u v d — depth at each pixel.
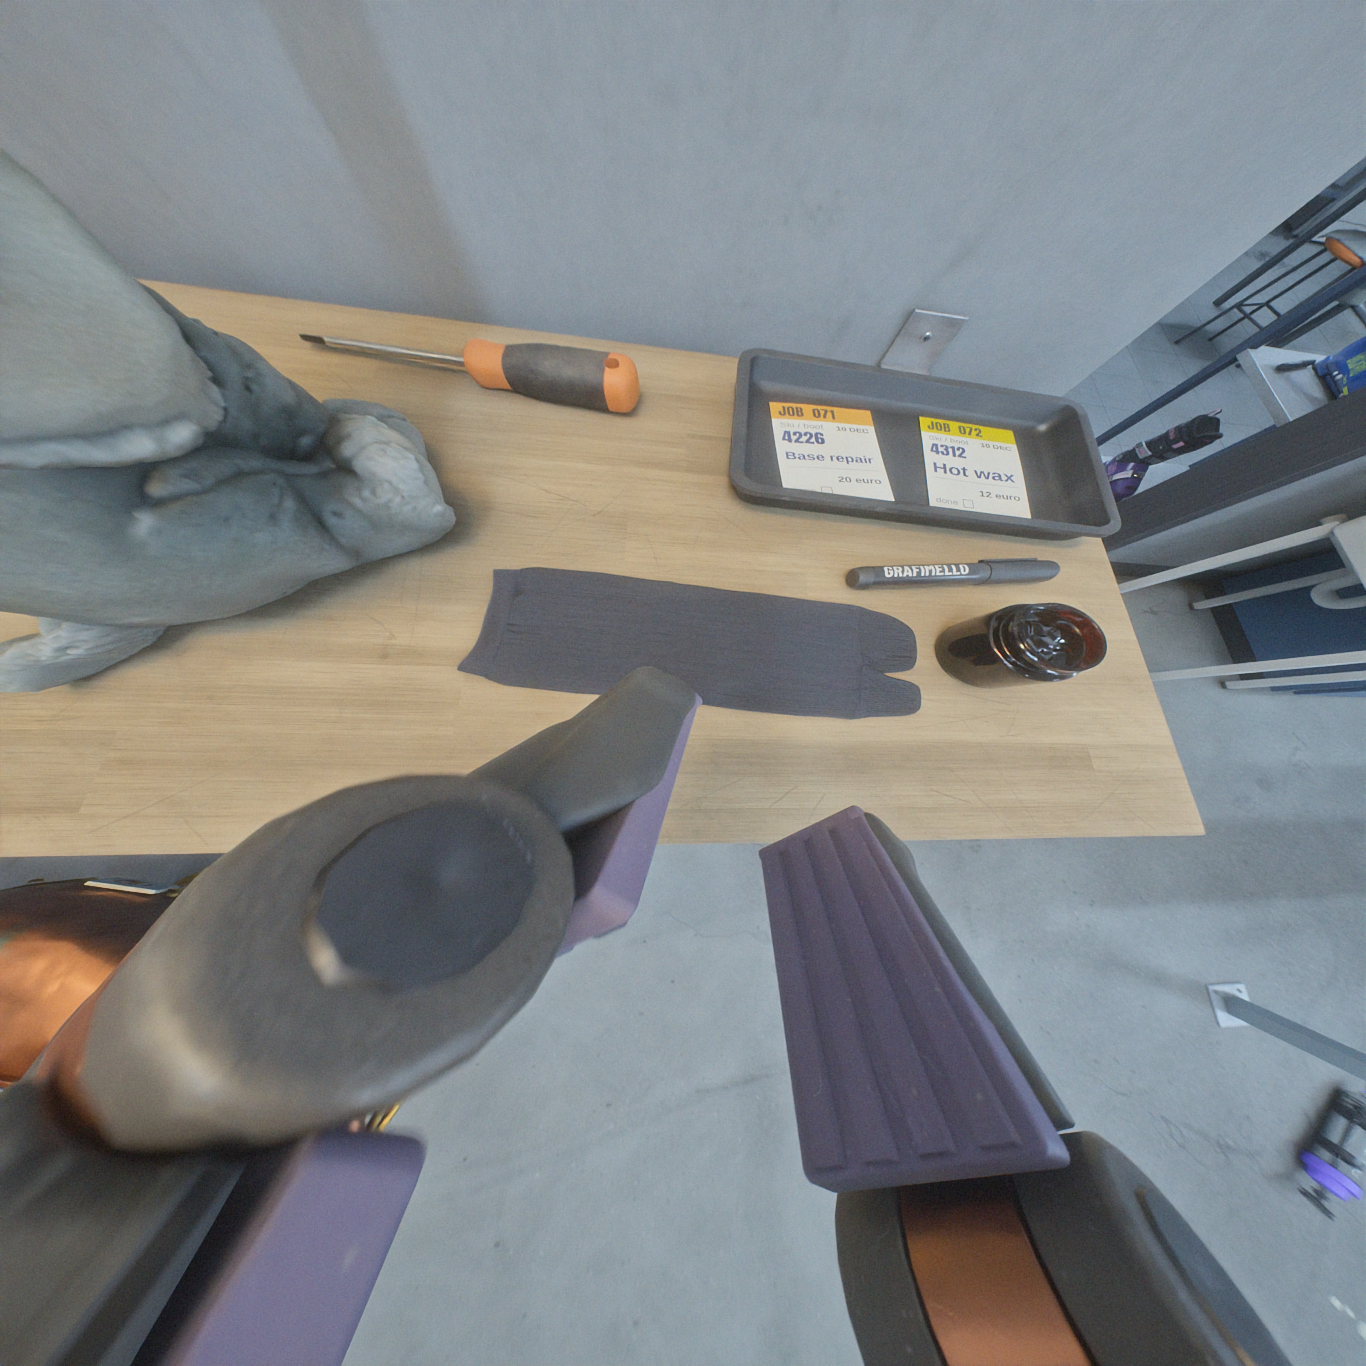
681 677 0.187
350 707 0.170
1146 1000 0.998
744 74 0.160
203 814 0.152
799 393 0.257
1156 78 0.159
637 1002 0.866
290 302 0.235
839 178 0.190
